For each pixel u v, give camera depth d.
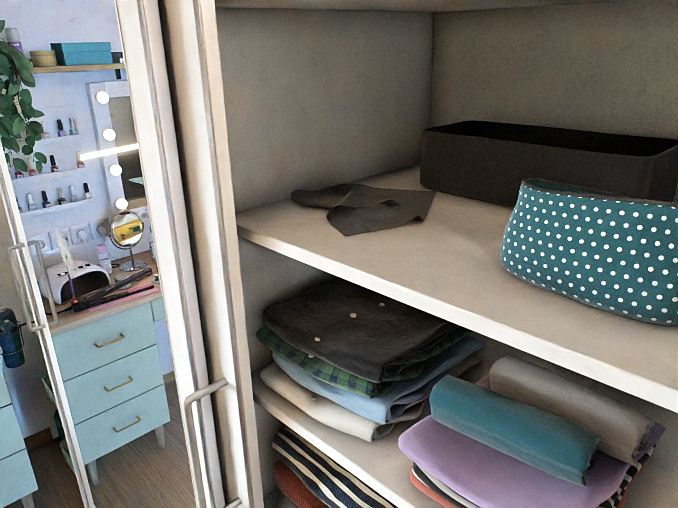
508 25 0.919
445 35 1.010
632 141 0.797
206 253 0.746
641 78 0.798
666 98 0.782
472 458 0.641
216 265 0.735
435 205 0.821
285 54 0.799
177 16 0.633
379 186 0.933
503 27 0.926
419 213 0.781
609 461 0.626
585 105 0.865
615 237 0.470
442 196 0.866
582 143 0.849
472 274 0.581
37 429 2.345
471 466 0.629
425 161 0.885
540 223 0.524
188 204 0.744
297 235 0.709
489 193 0.811
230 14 0.721
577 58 0.854
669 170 0.712
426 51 1.024
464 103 1.021
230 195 0.686
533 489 0.595
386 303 0.877
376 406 0.729
